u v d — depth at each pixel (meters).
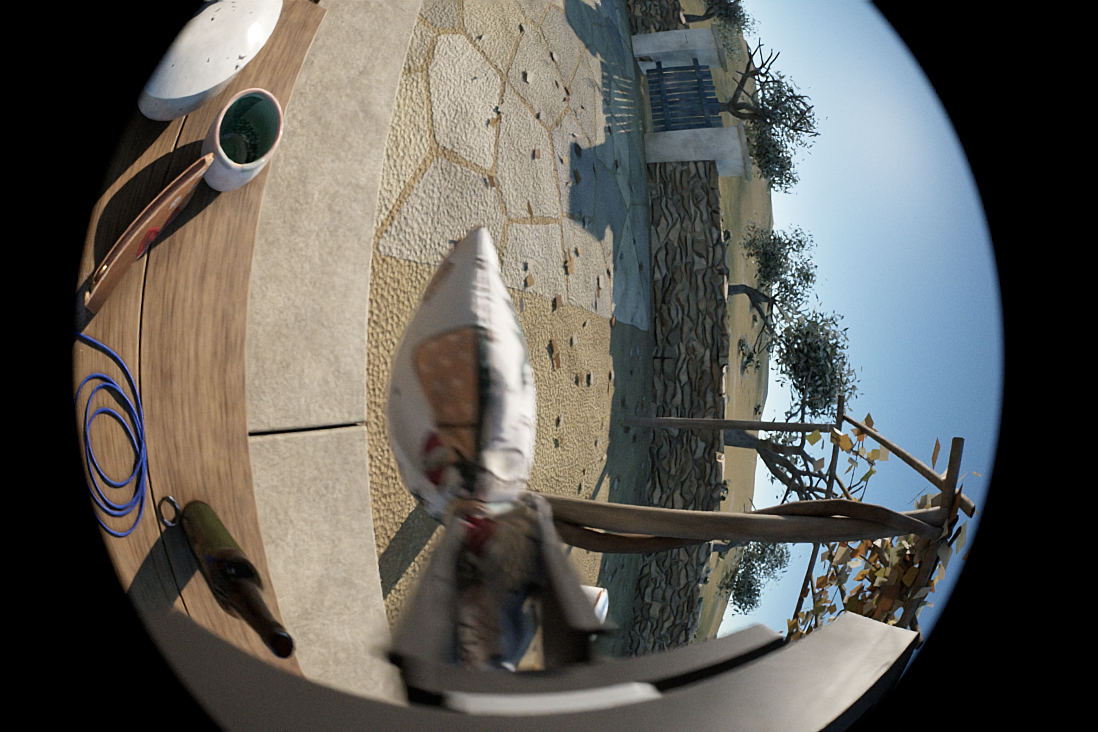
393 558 1.493
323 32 0.490
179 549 0.233
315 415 0.593
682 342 5.089
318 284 0.594
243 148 0.298
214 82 0.179
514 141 2.256
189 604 0.221
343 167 0.612
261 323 0.498
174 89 0.135
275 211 0.500
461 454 0.134
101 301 0.143
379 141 0.678
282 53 0.313
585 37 3.358
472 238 0.184
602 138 3.639
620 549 1.456
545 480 2.677
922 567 0.773
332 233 0.611
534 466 2.543
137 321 0.210
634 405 4.535
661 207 5.197
